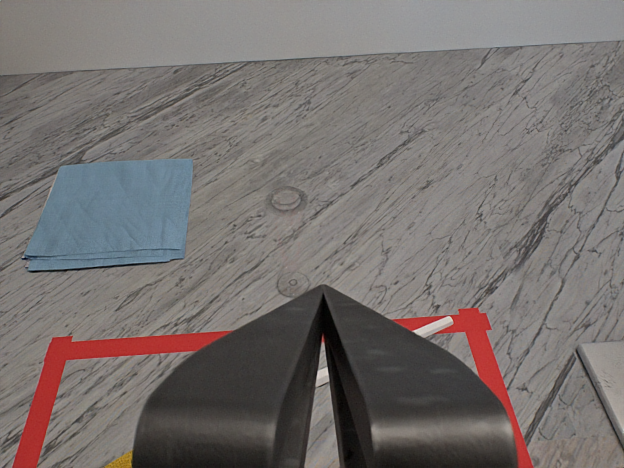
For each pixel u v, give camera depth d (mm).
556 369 431
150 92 750
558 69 762
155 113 711
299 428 110
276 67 789
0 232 560
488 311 472
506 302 479
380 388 77
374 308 478
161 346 456
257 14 750
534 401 412
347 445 106
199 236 548
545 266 507
